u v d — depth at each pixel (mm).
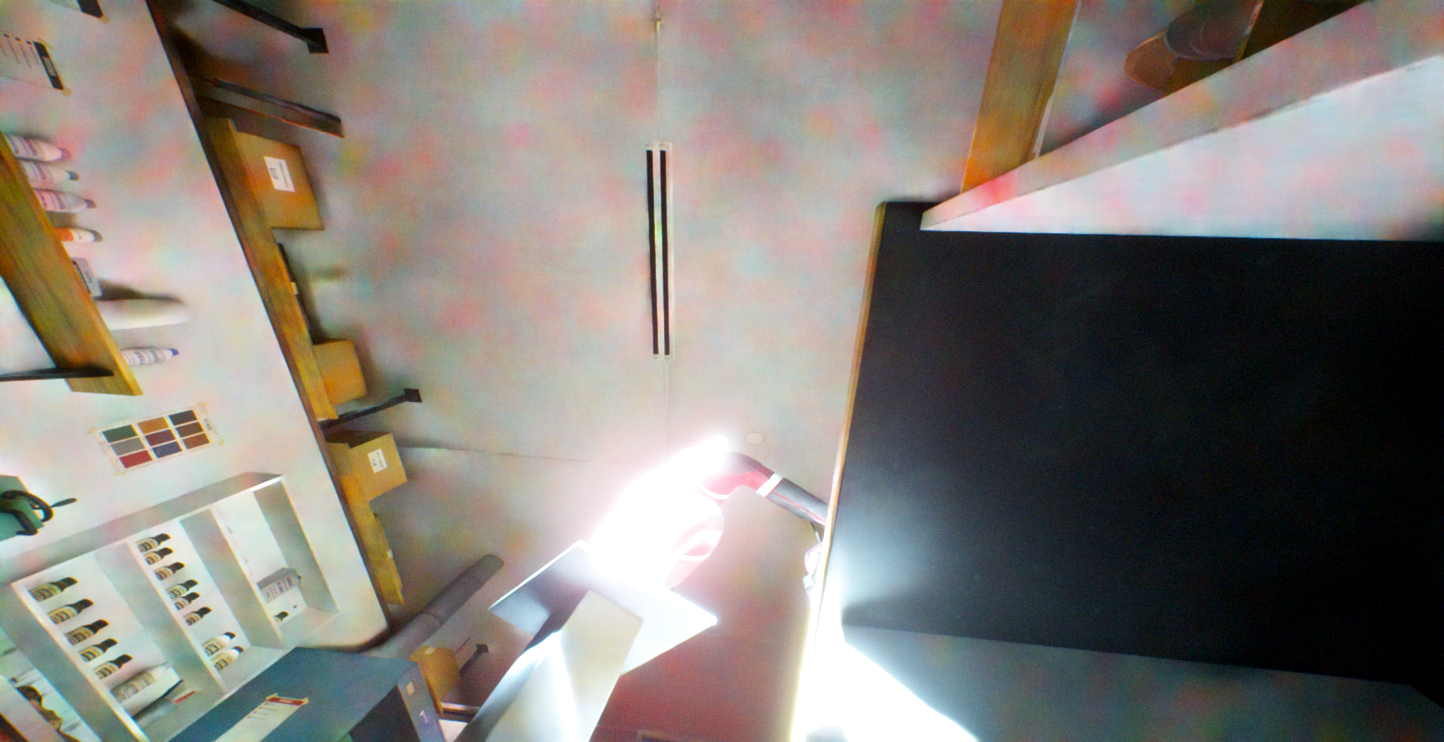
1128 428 456
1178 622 546
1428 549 472
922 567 556
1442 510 454
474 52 2004
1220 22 617
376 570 2563
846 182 2046
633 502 2923
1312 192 178
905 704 499
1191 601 531
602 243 2279
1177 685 533
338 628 2400
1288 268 384
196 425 1741
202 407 1753
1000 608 568
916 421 479
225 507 1853
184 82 1602
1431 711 510
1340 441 438
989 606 568
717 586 3138
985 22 1768
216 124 1666
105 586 1544
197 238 1689
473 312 2511
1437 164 131
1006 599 561
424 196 2284
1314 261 380
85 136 1408
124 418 1553
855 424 488
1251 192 182
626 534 812
